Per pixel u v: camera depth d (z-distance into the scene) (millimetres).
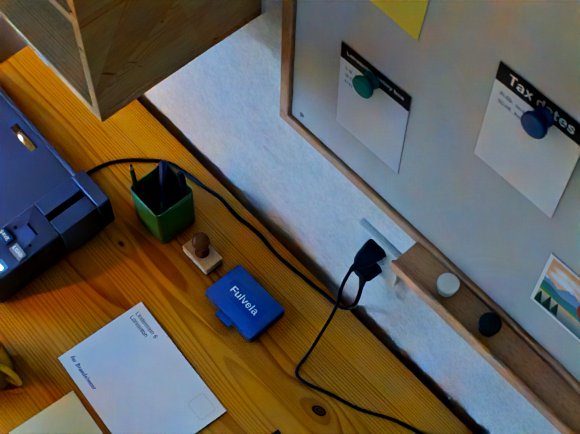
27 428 1393
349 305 1547
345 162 1203
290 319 1489
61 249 1507
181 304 1500
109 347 1459
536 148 859
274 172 1447
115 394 1422
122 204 1586
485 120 898
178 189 1538
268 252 1546
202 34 1083
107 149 1639
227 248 1549
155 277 1522
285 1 1052
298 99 1197
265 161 1448
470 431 1402
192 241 1484
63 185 1516
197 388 1429
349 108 1102
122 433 1392
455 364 1352
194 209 1583
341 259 1450
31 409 1410
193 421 1403
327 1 993
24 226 1479
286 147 1352
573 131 799
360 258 1273
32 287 1510
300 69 1141
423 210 1116
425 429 1403
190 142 1672
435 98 947
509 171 918
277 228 1591
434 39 884
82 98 1066
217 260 1515
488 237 1033
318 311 1496
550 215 907
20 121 1653
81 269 1527
